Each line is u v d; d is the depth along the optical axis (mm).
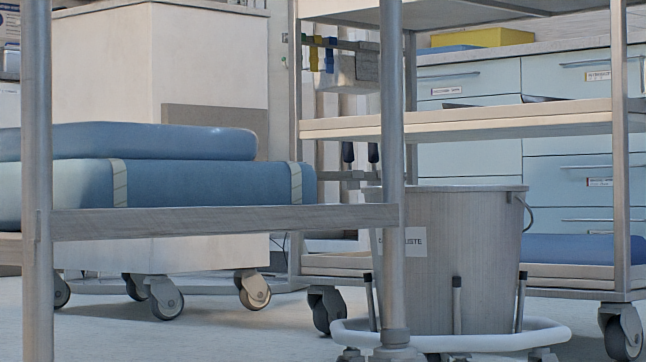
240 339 2869
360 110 4947
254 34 3543
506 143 4549
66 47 3531
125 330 3094
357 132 2794
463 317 1991
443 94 4754
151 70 3260
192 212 1386
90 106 3448
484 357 2503
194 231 1388
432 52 4925
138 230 1328
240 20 3503
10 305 3865
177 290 3323
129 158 1465
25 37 1241
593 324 3108
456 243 1979
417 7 2843
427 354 2280
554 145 4405
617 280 2316
